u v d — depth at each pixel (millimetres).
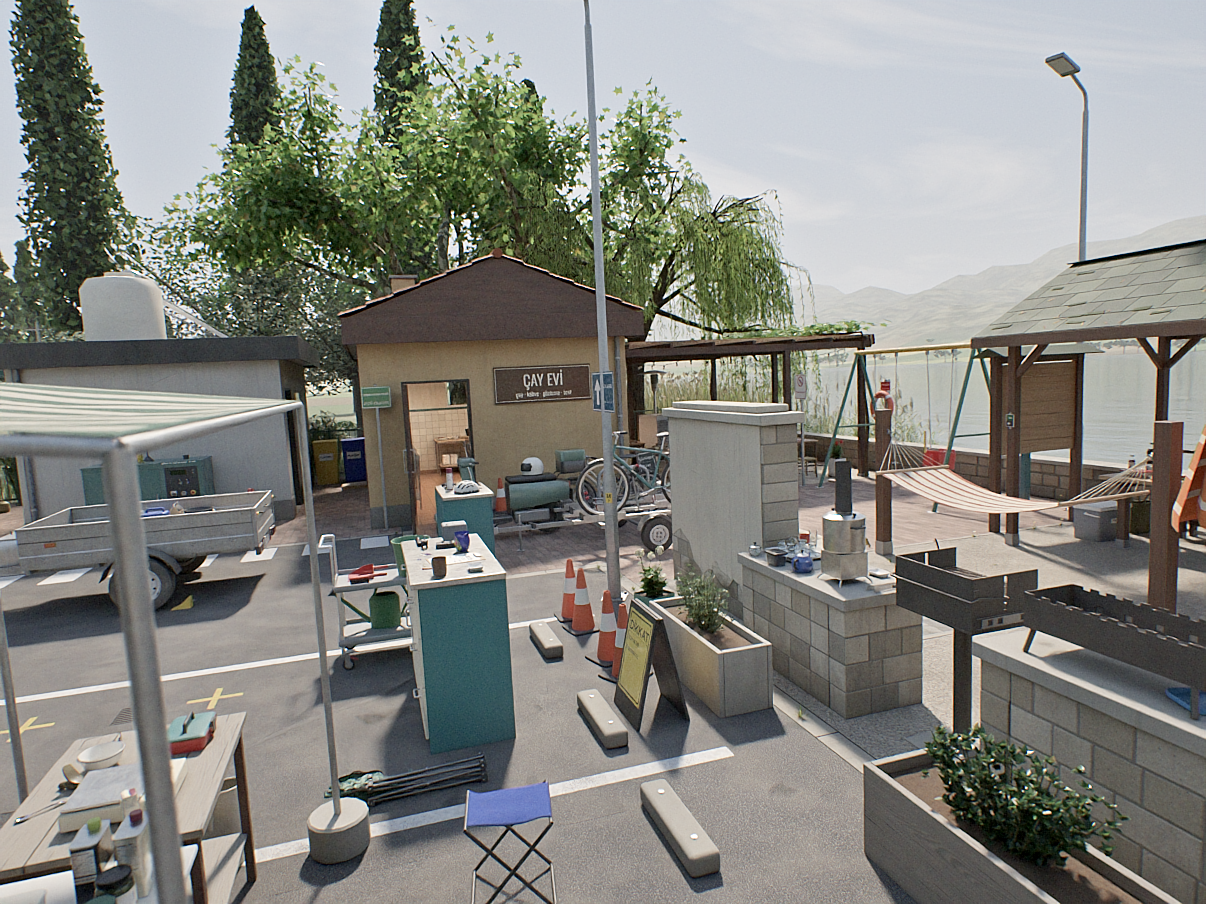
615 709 4456
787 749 3892
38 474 10539
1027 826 2339
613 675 4908
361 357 10228
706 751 3909
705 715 4322
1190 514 4776
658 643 4326
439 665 3989
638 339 19866
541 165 17043
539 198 15203
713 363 18552
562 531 9718
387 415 10406
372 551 9078
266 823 3450
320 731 4356
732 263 16451
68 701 4971
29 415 1770
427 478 15917
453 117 13355
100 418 1586
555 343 11056
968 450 11759
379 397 10203
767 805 3402
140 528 832
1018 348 7630
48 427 995
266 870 3110
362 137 15045
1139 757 2542
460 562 4290
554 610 6418
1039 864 2367
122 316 11078
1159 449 4929
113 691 5104
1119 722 2604
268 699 4846
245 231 17727
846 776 3609
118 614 6932
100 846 1906
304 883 3017
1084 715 2734
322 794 3674
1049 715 2880
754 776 3649
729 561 6046
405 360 10413
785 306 18807
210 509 8045
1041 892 2223
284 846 3268
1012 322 7572
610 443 6511
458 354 10631
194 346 10839
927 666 4862
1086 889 2294
